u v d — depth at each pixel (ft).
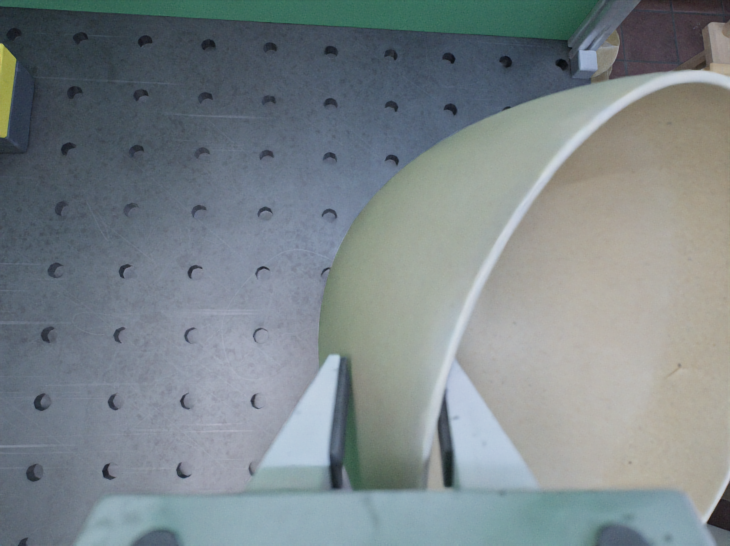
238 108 1.636
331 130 1.653
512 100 1.731
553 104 0.469
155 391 1.466
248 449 1.462
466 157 0.476
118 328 1.488
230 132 1.620
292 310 1.542
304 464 0.360
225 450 1.456
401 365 0.414
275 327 1.529
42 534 1.377
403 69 1.714
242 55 1.669
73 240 1.518
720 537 2.503
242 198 1.587
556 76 1.763
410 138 1.673
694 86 0.516
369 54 1.712
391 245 0.481
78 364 1.460
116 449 1.430
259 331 1.561
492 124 0.509
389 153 1.657
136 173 1.570
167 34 1.658
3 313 1.465
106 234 1.530
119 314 1.494
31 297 1.479
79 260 1.510
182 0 1.596
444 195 0.456
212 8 1.631
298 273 1.563
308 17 1.673
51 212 1.526
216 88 1.641
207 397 1.477
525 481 0.338
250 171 1.604
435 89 1.712
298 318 1.539
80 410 1.439
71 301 1.488
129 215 1.585
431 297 0.405
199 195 1.576
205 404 1.473
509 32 1.748
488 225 0.395
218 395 1.480
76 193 1.543
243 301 1.533
